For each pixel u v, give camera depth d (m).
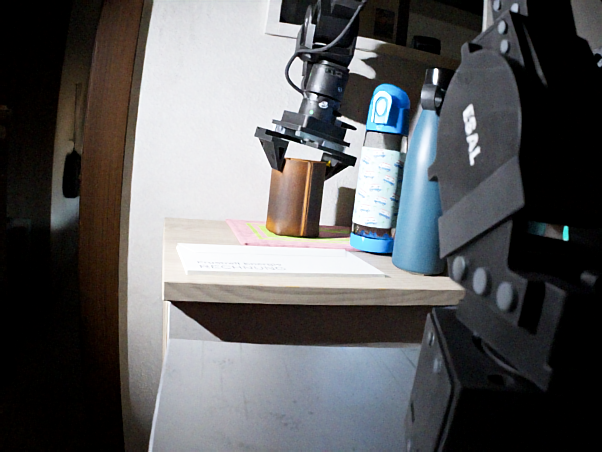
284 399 0.261
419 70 0.872
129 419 0.874
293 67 0.812
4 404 1.489
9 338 1.637
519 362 0.163
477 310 0.198
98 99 0.724
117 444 0.862
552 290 0.149
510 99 0.167
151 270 0.826
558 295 0.145
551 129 0.166
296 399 0.263
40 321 2.267
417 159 0.586
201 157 0.807
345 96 0.847
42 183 2.291
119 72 0.724
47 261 2.383
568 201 0.158
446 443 0.157
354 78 0.844
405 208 0.605
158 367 0.867
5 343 1.612
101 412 0.839
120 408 0.848
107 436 0.853
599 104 0.171
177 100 0.775
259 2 0.770
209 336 0.508
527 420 0.151
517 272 0.164
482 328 0.192
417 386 0.226
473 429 0.154
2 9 1.286
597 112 0.174
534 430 0.151
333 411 0.253
